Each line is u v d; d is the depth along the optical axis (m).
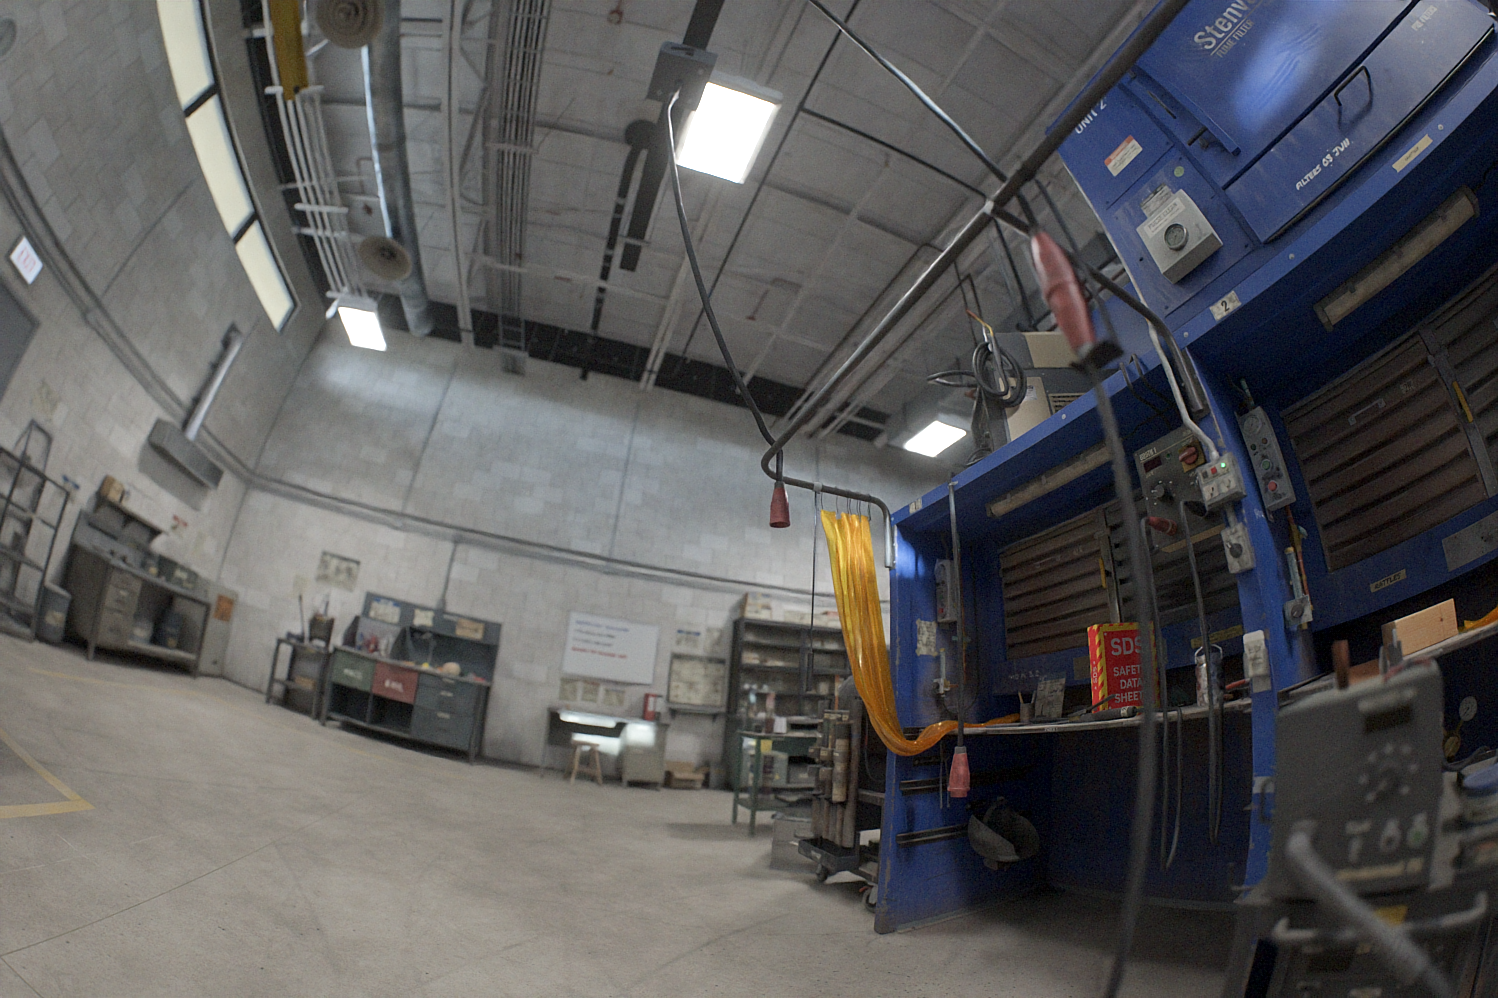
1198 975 0.621
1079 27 2.871
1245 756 1.167
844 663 6.791
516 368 6.730
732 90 2.467
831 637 6.890
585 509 6.481
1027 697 2.174
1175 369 1.065
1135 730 1.707
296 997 0.471
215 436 3.997
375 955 0.813
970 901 1.660
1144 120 1.124
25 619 1.251
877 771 2.173
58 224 1.168
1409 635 0.450
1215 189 0.908
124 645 2.168
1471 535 0.384
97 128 1.151
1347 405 0.840
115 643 2.054
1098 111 1.322
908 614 2.130
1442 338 0.484
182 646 3.330
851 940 1.473
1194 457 1.080
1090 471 1.705
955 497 1.999
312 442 5.454
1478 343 0.356
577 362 7.307
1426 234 0.382
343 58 3.285
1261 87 0.664
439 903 1.305
